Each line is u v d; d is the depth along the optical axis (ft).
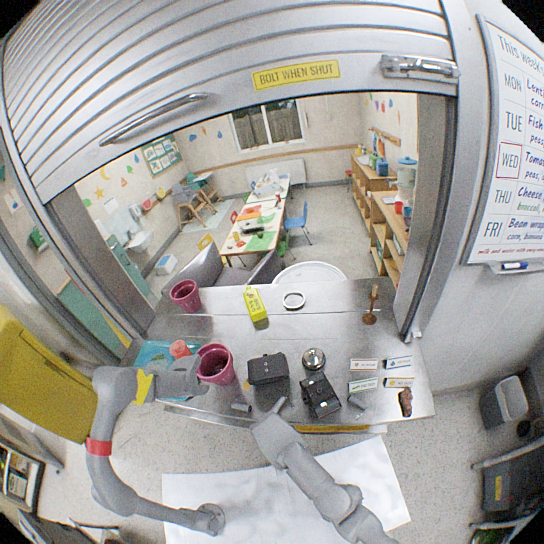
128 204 9.447
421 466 2.963
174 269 10.381
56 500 2.471
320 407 1.963
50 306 4.142
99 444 0.774
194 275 5.741
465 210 1.221
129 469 3.854
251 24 0.750
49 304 4.117
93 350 5.343
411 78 0.796
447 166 1.176
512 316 1.991
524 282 1.608
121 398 0.993
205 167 14.525
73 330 4.772
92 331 5.283
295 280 4.423
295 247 9.556
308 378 2.253
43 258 5.341
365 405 1.920
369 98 8.391
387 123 7.117
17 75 0.612
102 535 1.882
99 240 2.600
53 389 3.402
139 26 0.702
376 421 1.818
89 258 2.434
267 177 12.148
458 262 1.668
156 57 0.881
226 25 0.761
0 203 3.486
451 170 1.157
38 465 3.054
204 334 3.155
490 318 2.080
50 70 0.756
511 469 1.368
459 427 3.221
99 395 0.954
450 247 1.445
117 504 0.631
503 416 2.355
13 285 3.812
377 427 2.607
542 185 0.897
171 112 1.140
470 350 2.601
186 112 1.139
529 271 1.296
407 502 2.485
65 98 0.987
